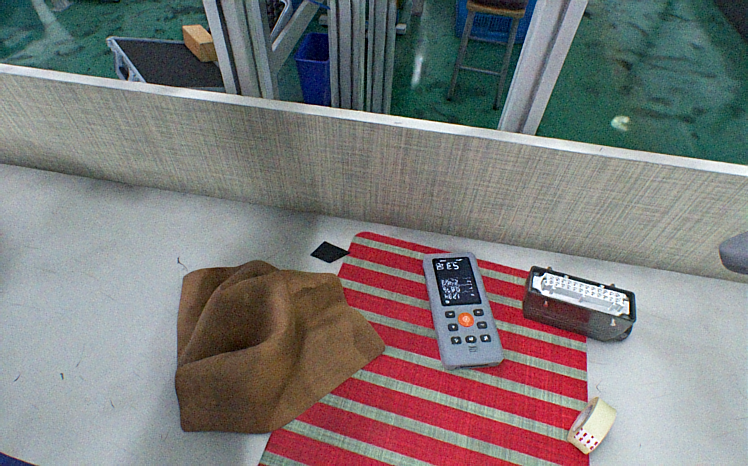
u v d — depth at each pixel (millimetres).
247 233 621
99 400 466
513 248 619
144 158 627
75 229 617
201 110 537
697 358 519
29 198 653
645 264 601
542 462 439
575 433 425
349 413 465
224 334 471
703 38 2643
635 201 520
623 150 485
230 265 585
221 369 435
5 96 582
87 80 543
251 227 629
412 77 2243
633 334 537
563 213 557
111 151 628
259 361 436
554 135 1965
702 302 570
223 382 432
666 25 2746
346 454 439
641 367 509
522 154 499
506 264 600
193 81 1804
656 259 589
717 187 483
